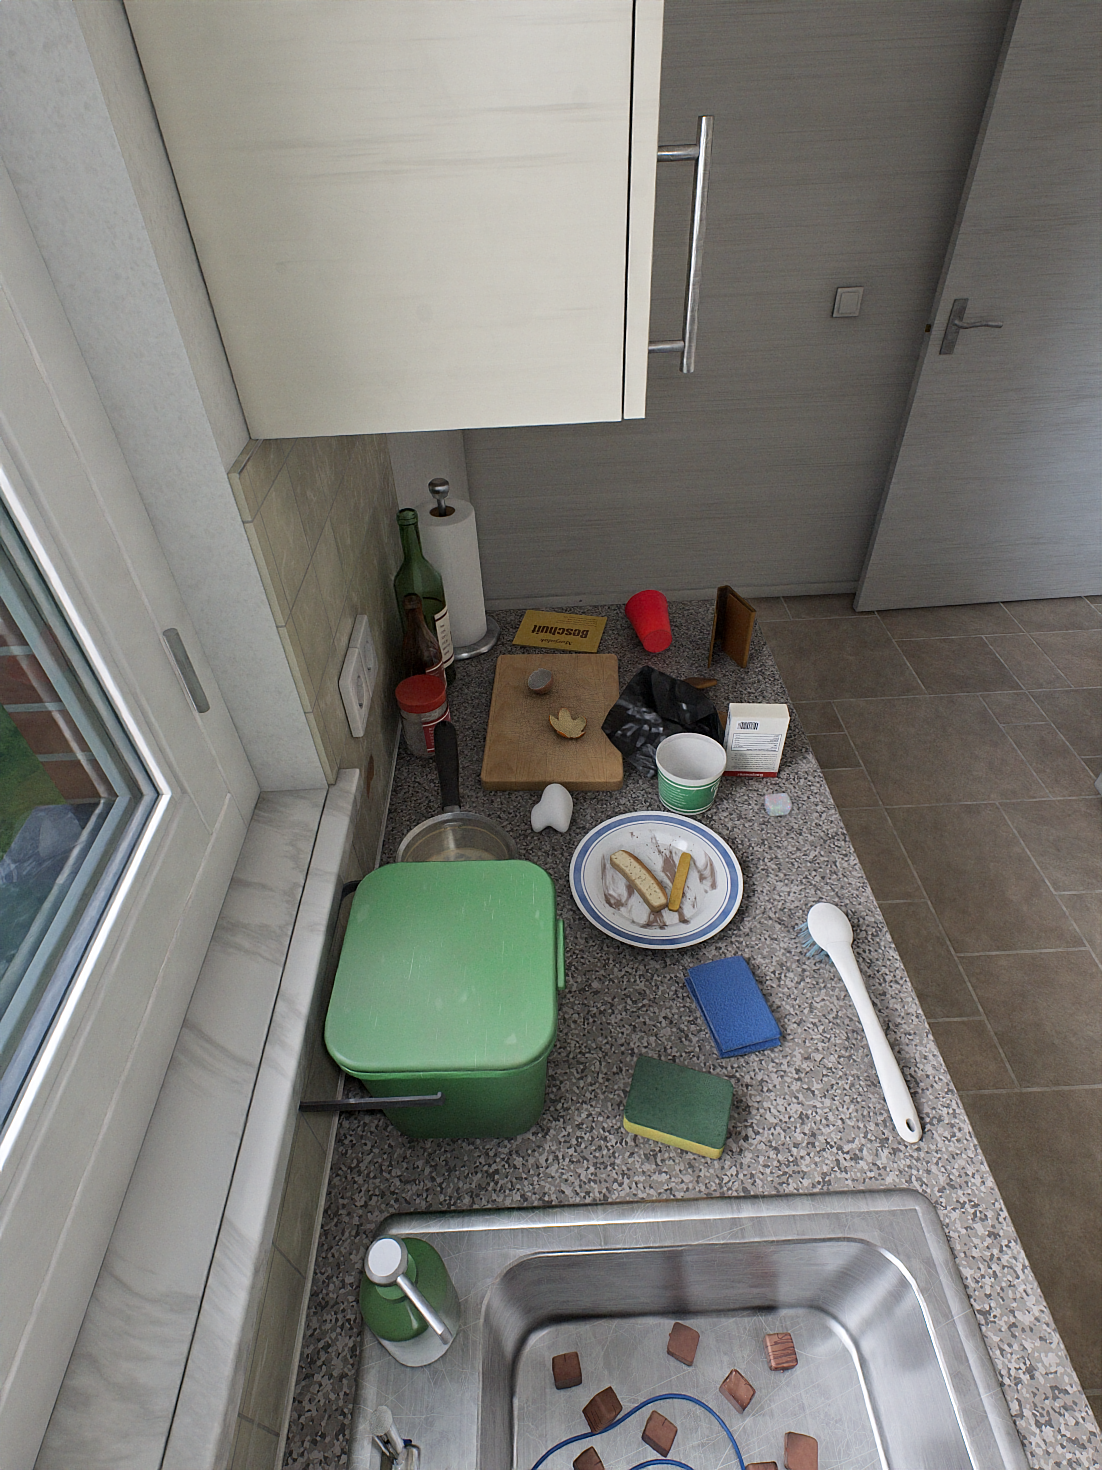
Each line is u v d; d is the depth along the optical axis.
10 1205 0.427
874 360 2.534
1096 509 2.771
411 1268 0.557
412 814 1.063
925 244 2.319
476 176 0.533
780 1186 0.704
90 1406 0.453
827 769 2.382
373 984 0.657
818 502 2.861
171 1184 0.540
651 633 1.284
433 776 1.117
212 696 0.715
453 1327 0.614
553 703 1.194
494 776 1.080
